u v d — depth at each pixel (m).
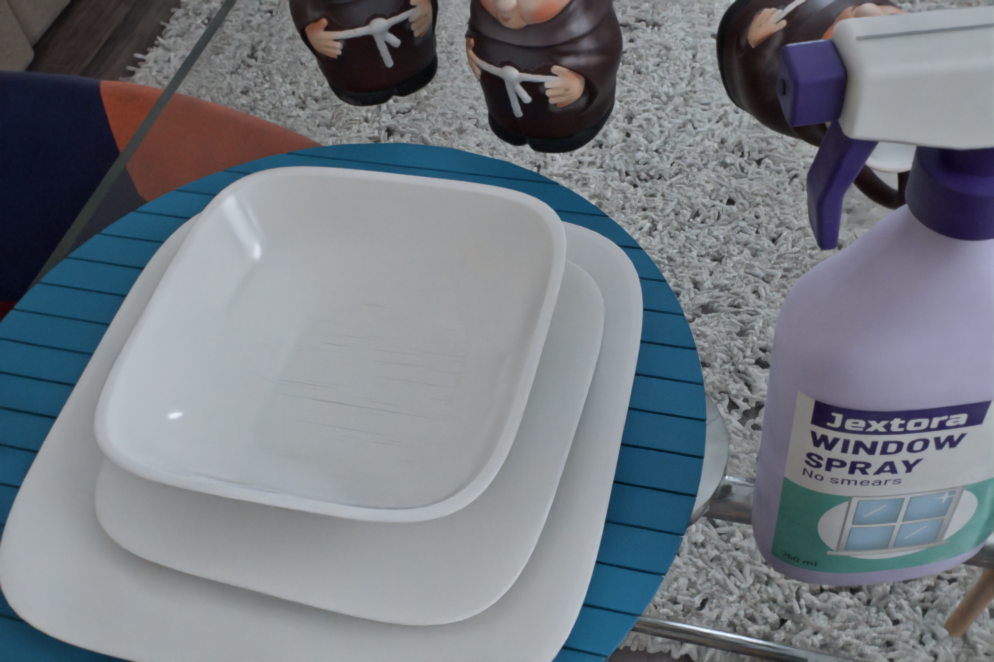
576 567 0.454
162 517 0.488
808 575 0.457
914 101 0.276
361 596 0.450
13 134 0.843
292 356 0.535
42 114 0.845
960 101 0.277
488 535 0.466
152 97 0.844
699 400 0.526
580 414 0.492
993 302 0.330
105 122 0.848
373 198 0.538
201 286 0.521
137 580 0.483
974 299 0.328
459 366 0.521
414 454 0.493
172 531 0.482
